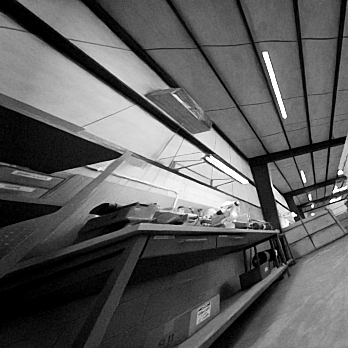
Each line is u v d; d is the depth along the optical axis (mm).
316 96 5188
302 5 3064
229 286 1650
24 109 670
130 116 1816
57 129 687
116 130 1539
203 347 575
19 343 553
